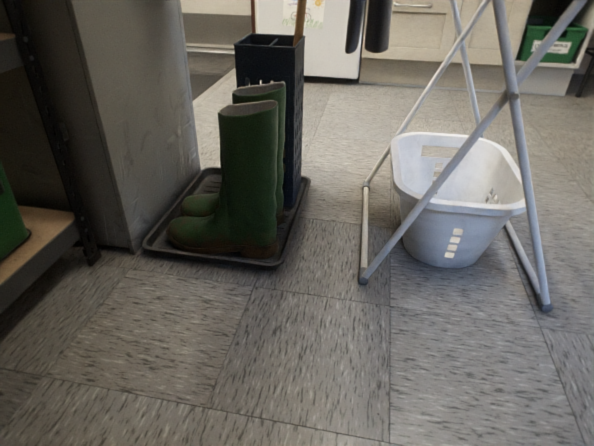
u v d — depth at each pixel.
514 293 0.951
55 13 0.752
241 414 0.700
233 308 0.900
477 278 0.991
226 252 1.054
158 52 1.045
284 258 0.997
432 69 2.234
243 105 0.901
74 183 0.916
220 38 2.978
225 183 0.951
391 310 0.902
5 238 0.815
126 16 0.897
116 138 0.913
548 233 1.150
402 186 0.925
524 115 1.941
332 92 2.196
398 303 0.919
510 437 0.673
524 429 0.684
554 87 2.188
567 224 1.188
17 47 0.734
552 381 0.760
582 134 1.756
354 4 0.731
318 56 2.234
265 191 0.927
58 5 0.743
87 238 1.010
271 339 0.832
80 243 1.084
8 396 0.721
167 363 0.781
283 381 0.753
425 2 2.017
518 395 0.736
